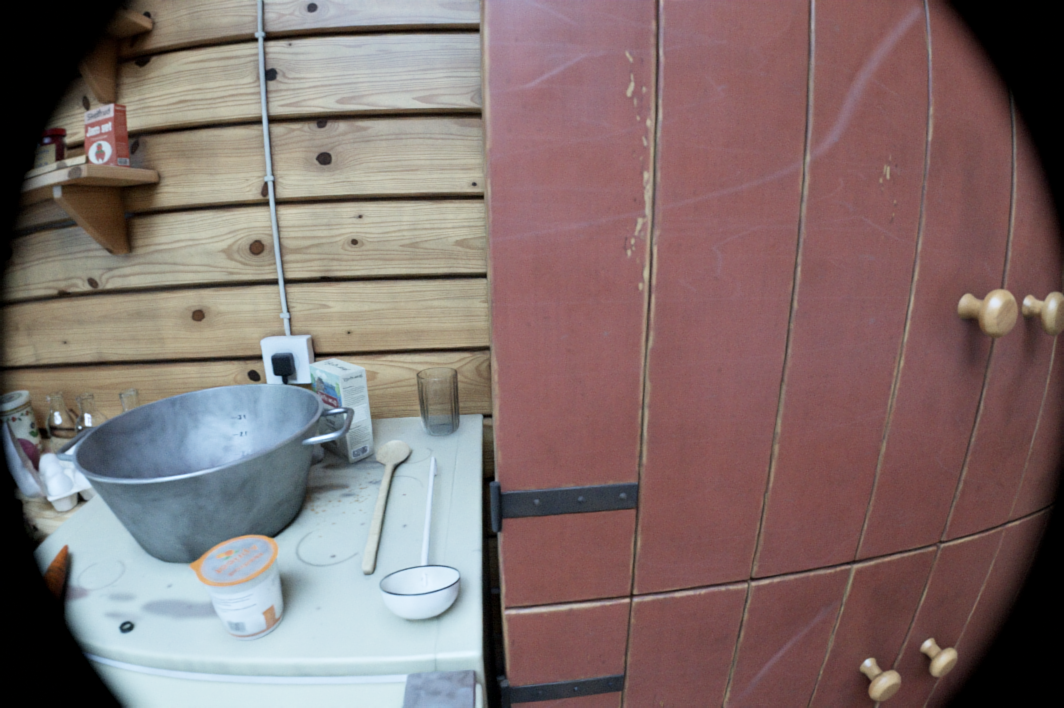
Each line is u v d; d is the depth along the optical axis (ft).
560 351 1.081
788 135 1.008
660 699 1.421
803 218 1.063
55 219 2.449
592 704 1.392
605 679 1.358
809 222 1.065
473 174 2.695
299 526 1.742
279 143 2.530
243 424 2.076
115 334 2.682
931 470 1.308
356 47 2.446
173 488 1.302
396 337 2.891
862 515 1.316
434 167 2.662
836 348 1.159
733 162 1.011
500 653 3.627
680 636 1.353
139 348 2.723
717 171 1.013
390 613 1.340
